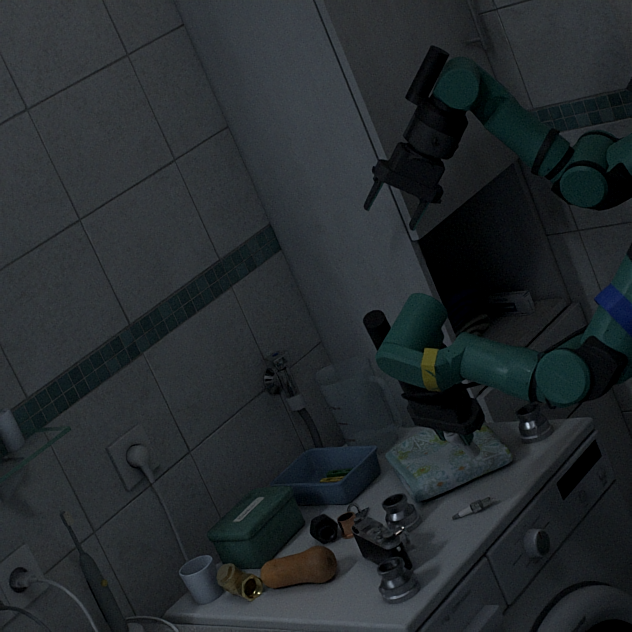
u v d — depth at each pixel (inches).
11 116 102.09
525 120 101.18
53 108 104.61
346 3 107.16
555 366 84.53
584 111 116.04
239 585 100.45
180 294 111.27
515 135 101.23
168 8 112.97
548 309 123.14
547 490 101.15
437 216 112.28
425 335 90.37
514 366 87.09
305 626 95.62
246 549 104.13
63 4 106.06
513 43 116.81
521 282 126.04
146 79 110.82
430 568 95.18
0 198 100.85
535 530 98.79
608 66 113.10
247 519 105.07
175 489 109.28
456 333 121.01
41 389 101.84
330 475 112.91
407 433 115.58
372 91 108.31
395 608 92.40
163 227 110.69
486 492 101.58
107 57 108.42
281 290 118.74
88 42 107.32
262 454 115.70
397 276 113.39
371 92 108.23
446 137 101.46
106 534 104.57
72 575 102.27
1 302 100.18
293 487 110.34
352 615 93.68
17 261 101.38
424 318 90.62
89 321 105.14
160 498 107.16
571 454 104.00
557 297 124.64
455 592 93.57
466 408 95.14
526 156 101.79
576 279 123.86
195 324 112.05
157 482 108.16
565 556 102.16
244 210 116.65
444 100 99.78
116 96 108.66
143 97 110.46
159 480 108.30
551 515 101.21
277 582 99.75
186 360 111.11
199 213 113.37
